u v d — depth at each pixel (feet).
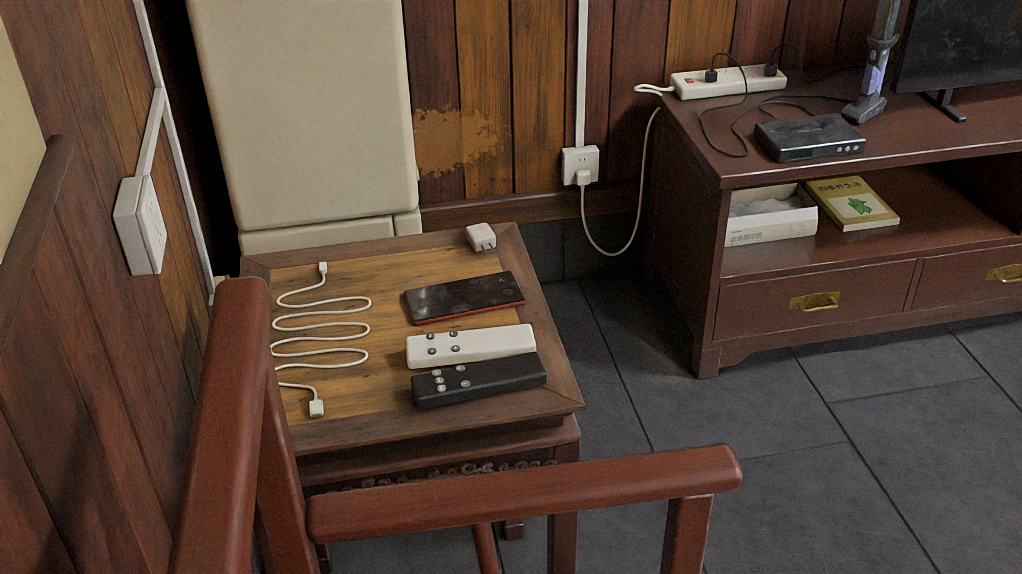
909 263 7.083
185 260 4.852
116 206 3.557
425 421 3.742
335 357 4.060
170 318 4.307
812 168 6.327
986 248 7.160
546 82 7.267
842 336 7.426
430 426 3.719
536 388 3.881
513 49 7.057
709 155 6.448
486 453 3.850
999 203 7.316
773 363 7.495
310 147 5.172
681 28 7.227
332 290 4.441
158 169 4.485
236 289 2.788
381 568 6.016
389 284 4.470
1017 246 7.205
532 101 7.337
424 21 6.798
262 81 4.903
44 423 2.536
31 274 2.590
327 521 3.227
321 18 4.774
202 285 5.246
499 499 3.289
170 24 5.352
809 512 6.310
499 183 7.712
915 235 7.176
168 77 5.072
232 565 2.024
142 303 3.821
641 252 8.421
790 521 6.254
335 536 3.232
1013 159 7.095
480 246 4.645
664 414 7.067
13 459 2.303
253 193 5.265
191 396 4.547
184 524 2.104
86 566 2.715
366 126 5.166
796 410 7.074
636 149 7.777
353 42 4.878
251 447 2.325
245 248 5.458
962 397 7.152
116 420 3.225
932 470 6.584
